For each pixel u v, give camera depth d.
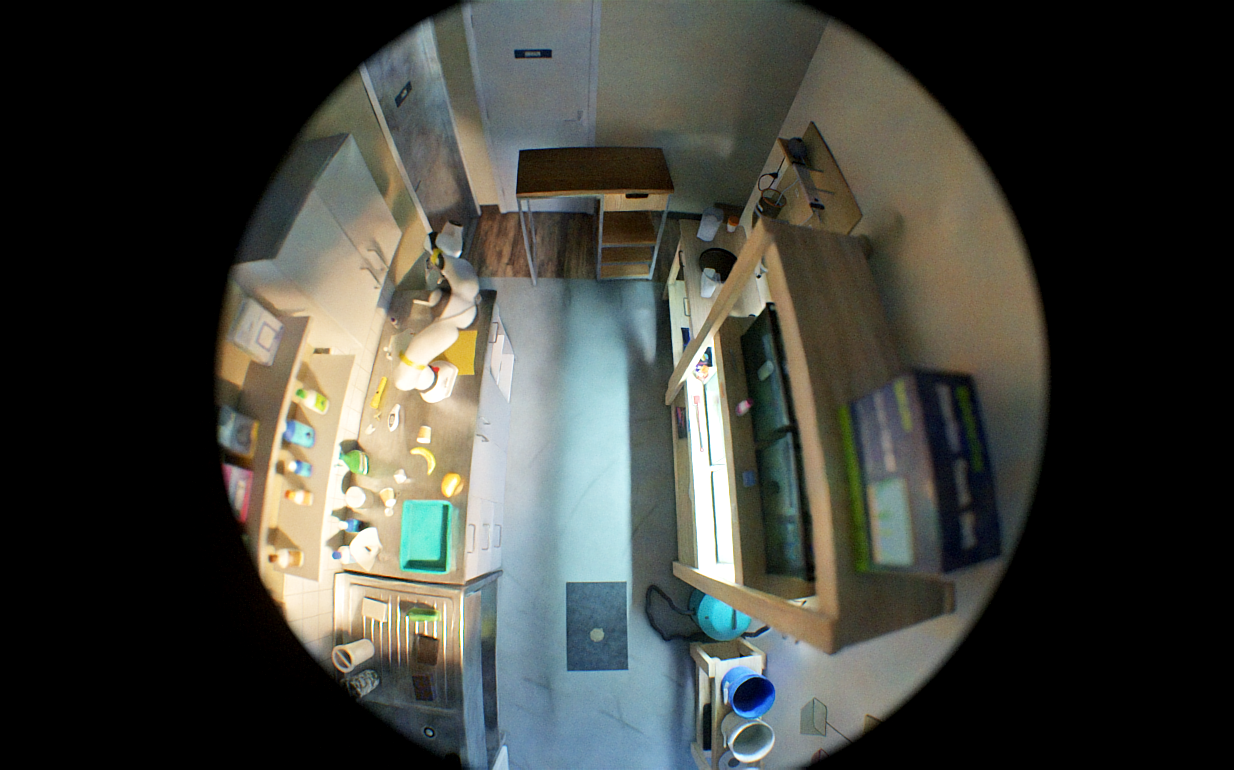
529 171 2.223
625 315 3.024
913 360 1.018
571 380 2.763
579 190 2.192
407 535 1.428
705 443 2.153
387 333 1.788
